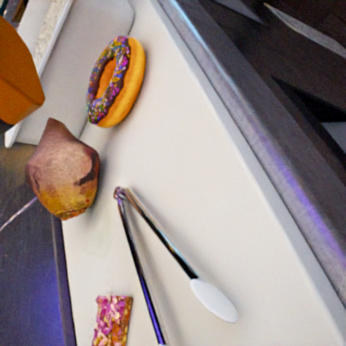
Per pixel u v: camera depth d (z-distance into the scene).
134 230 0.496
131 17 0.653
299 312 0.283
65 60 0.652
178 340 0.381
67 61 0.654
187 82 0.480
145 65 0.582
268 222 0.329
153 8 0.614
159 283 0.428
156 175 0.485
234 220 0.361
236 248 0.351
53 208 0.579
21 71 0.073
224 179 0.385
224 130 0.404
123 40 0.579
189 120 0.457
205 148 0.421
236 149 0.384
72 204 0.574
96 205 0.601
